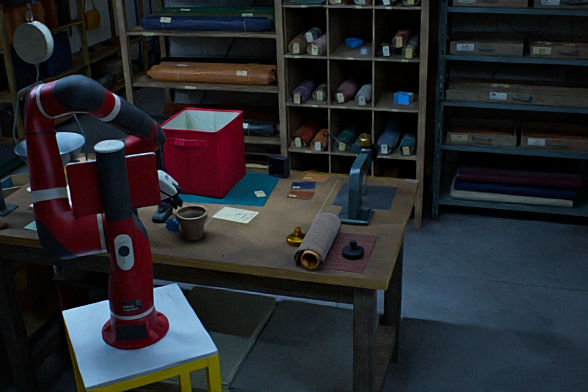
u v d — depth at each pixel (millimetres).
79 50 7430
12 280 2883
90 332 2213
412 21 4602
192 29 4501
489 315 3580
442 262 4091
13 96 5842
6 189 3409
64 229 2068
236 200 2876
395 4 4082
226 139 2869
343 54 4281
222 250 2495
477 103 4258
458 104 4294
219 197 2890
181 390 2608
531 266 4007
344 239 2536
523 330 3449
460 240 4327
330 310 3248
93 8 7614
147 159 2045
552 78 4491
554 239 4290
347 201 2832
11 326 2916
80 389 2421
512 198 4446
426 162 4907
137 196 2076
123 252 2055
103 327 2219
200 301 3307
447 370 3195
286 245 2513
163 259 2488
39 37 2481
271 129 4612
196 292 3381
